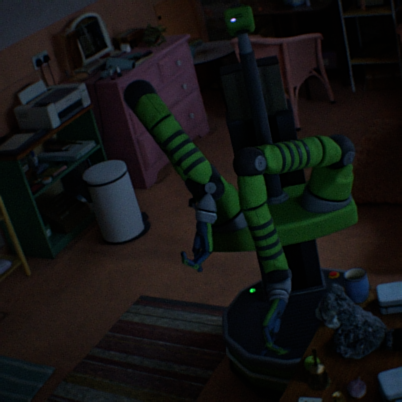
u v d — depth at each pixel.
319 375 1.966
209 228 2.107
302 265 2.795
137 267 3.841
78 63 4.545
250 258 3.669
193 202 2.185
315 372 1.965
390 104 5.076
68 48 4.716
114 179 3.945
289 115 2.506
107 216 4.037
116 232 4.083
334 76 5.875
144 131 4.647
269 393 2.616
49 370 3.167
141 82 2.158
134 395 2.908
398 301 2.181
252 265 3.606
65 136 4.580
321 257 3.526
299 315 2.730
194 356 3.055
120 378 3.027
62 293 3.770
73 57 4.487
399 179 3.992
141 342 3.228
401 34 4.597
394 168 4.108
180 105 4.993
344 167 2.352
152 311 3.432
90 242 4.219
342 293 2.071
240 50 2.299
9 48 4.239
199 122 5.222
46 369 3.176
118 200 3.999
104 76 4.438
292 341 2.599
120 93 4.402
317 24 5.733
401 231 3.563
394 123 4.674
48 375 3.138
